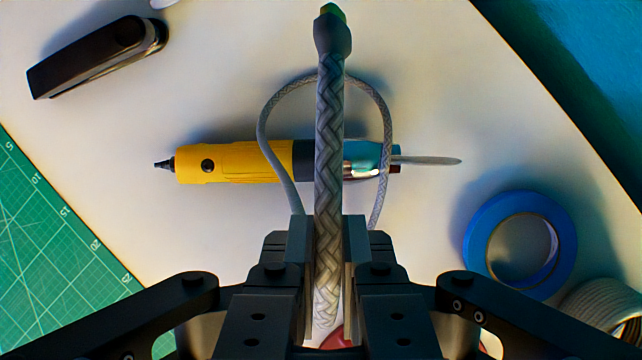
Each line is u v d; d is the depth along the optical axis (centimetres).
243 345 10.1
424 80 59.4
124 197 62.8
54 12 60.2
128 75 60.8
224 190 62.1
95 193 62.9
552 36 60.2
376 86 59.7
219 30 59.7
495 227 58.8
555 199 60.4
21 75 61.4
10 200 63.3
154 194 62.5
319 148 17.3
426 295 13.9
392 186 61.1
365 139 56.6
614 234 60.6
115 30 53.9
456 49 58.7
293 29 59.3
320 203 17.2
